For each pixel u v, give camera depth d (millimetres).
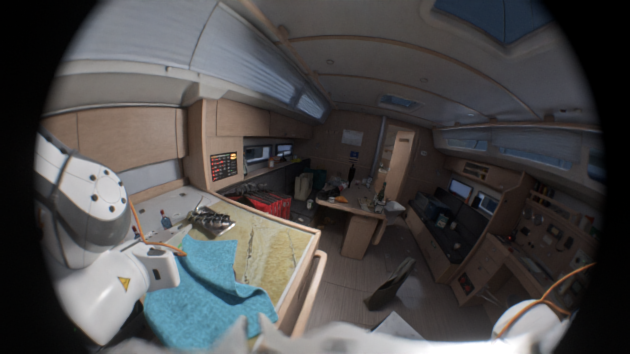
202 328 153
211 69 437
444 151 1891
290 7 323
